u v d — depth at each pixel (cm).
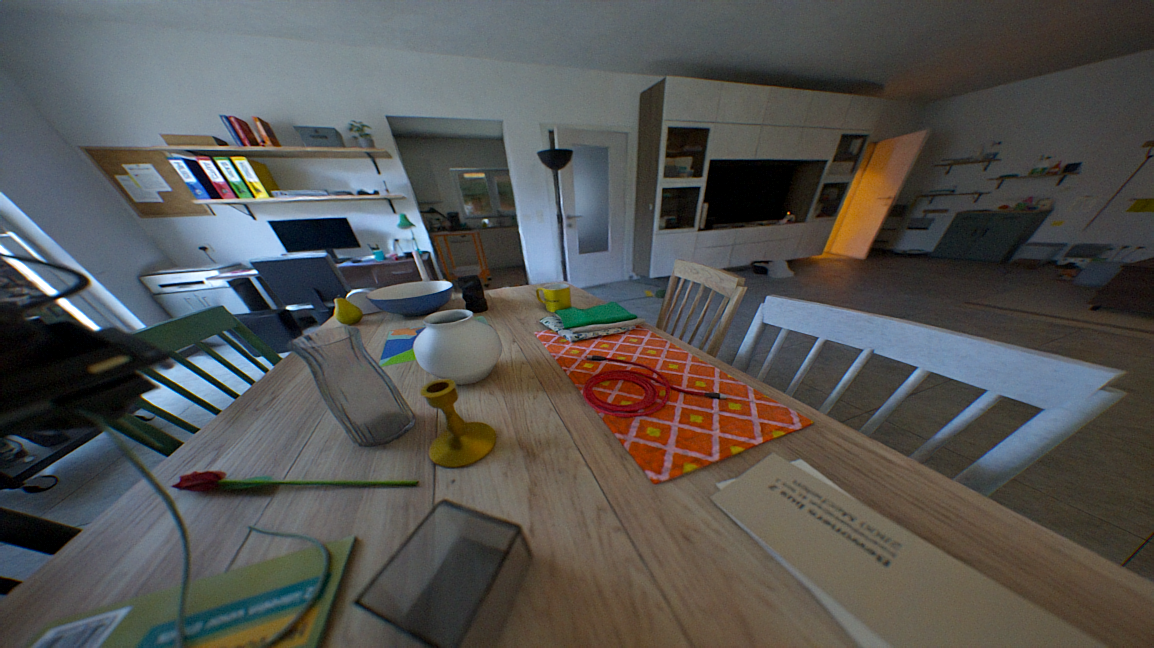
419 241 285.1
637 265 371.2
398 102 230.3
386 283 237.5
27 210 160.5
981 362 37.3
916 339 42.7
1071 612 20.5
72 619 22.7
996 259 371.1
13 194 157.1
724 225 392.0
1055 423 32.9
